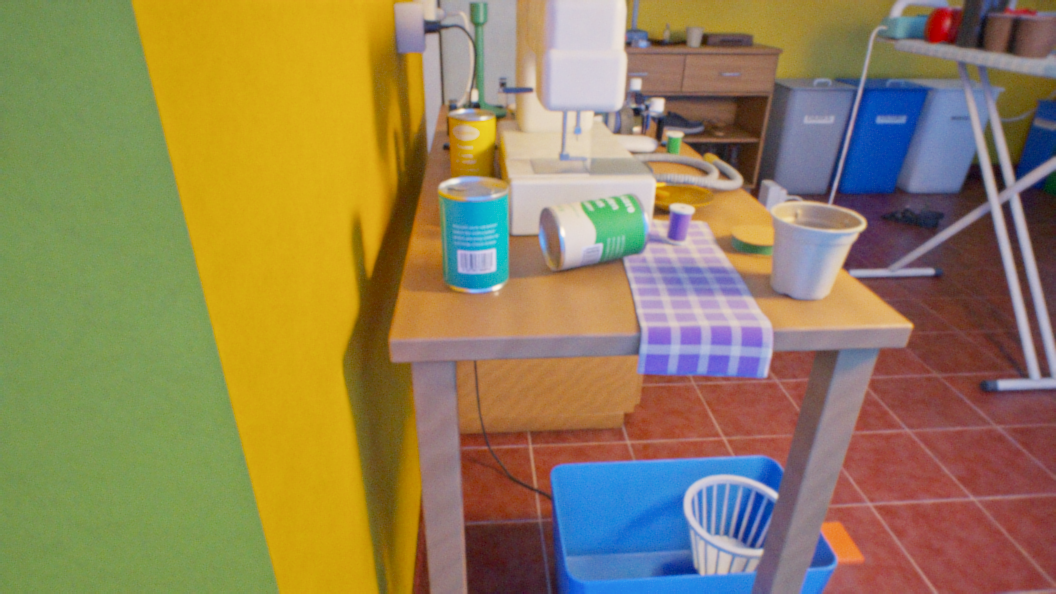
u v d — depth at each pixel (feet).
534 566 4.283
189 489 1.211
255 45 1.292
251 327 1.232
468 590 4.110
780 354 6.724
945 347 6.885
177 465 1.182
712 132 11.199
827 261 2.161
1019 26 5.780
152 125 0.897
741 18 11.251
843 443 2.385
